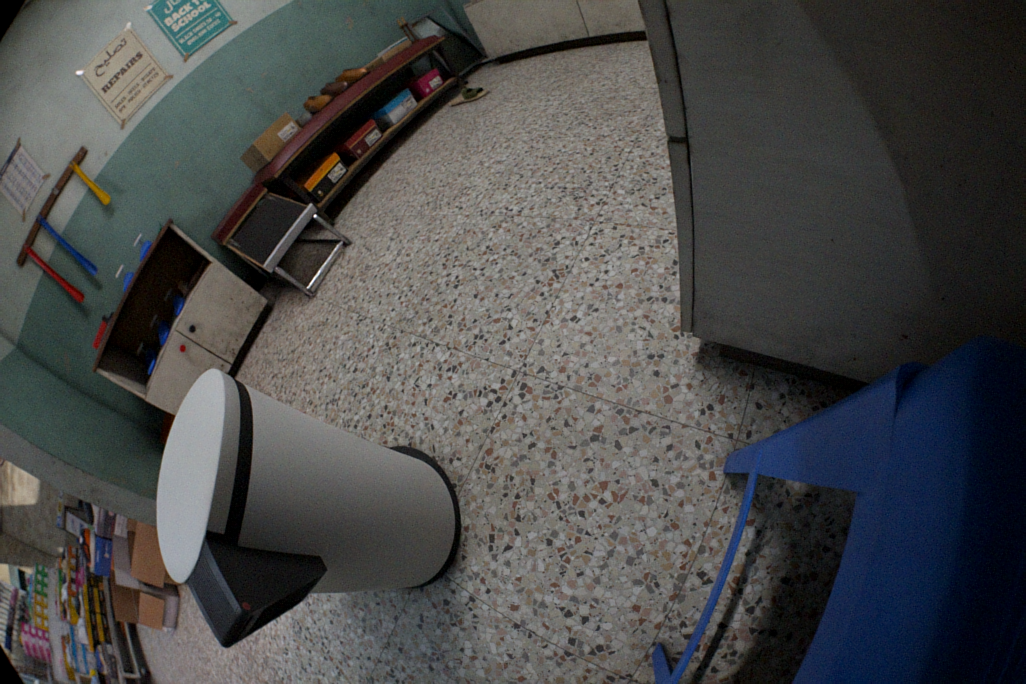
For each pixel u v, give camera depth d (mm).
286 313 1169
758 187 228
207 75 791
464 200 1029
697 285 378
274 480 258
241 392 279
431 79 1599
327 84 1236
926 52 60
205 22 609
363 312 936
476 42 2059
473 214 968
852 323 285
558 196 873
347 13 1236
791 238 251
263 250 1020
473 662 409
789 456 210
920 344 236
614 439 532
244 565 189
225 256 1245
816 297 289
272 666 464
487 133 1257
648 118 943
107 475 495
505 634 424
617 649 367
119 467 586
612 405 560
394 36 1570
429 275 897
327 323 993
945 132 88
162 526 192
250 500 224
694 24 140
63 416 406
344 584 330
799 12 98
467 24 1910
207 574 159
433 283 874
